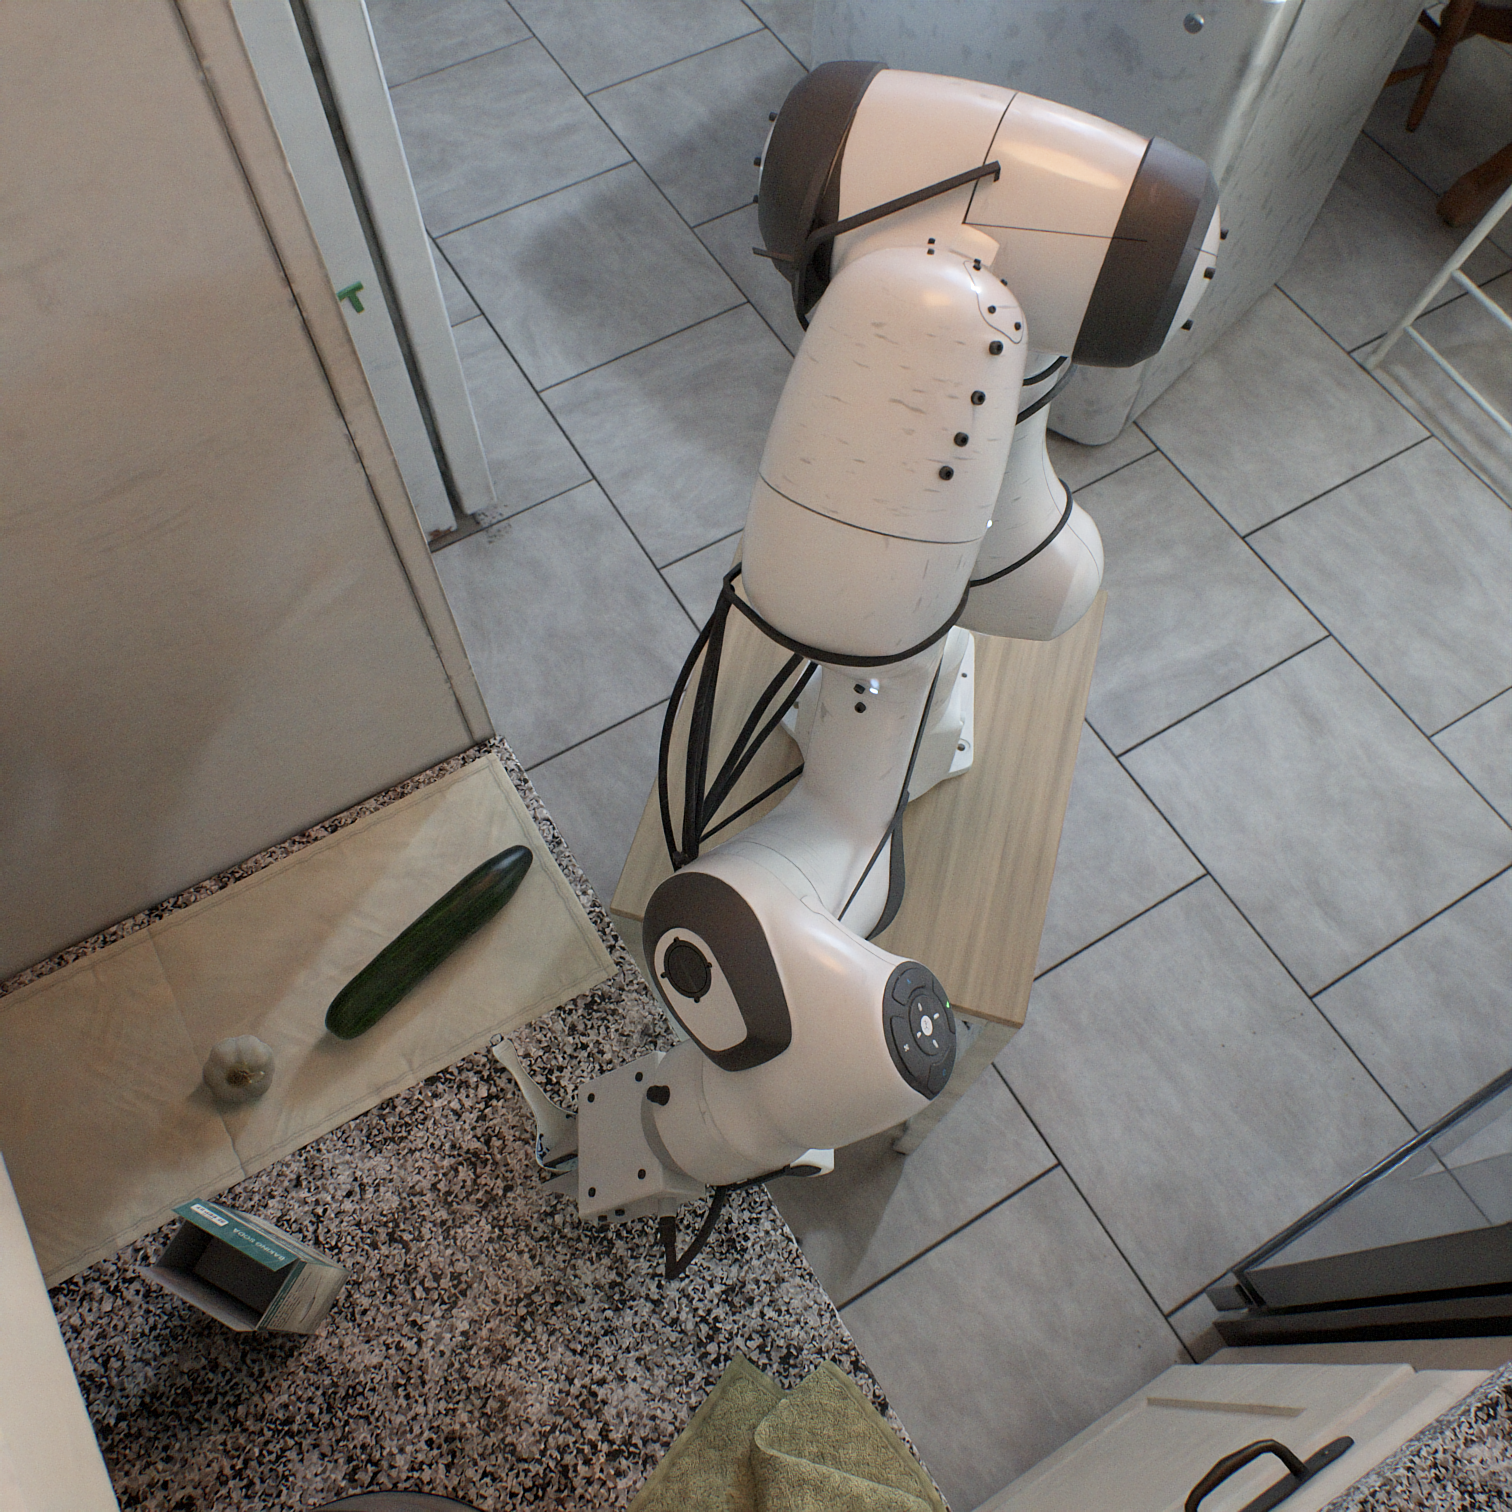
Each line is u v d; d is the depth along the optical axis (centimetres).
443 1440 84.3
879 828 74.9
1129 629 218.0
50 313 56.4
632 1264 89.2
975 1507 160.5
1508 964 192.5
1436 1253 110.6
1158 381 228.3
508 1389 85.7
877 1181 177.7
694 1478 83.1
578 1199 82.7
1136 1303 171.1
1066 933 193.9
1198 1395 137.4
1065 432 230.7
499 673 212.9
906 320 52.1
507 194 262.9
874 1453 83.1
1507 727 210.4
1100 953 192.6
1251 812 203.2
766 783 120.1
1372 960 192.6
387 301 178.1
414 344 184.3
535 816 104.2
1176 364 230.4
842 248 57.8
